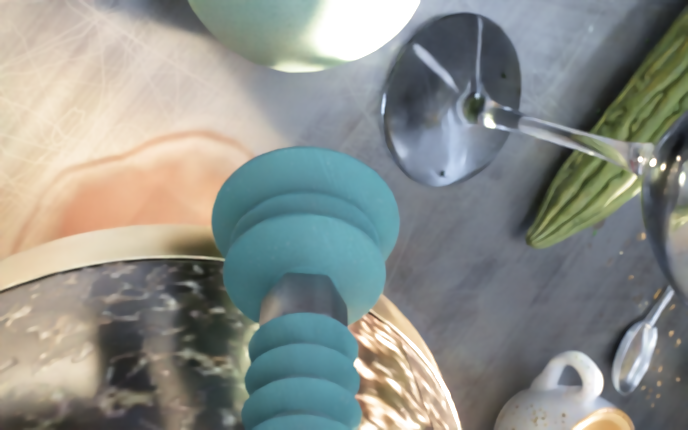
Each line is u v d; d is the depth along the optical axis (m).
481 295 0.352
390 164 0.301
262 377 0.101
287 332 0.104
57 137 0.231
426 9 0.287
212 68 0.250
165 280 0.181
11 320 0.173
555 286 0.378
